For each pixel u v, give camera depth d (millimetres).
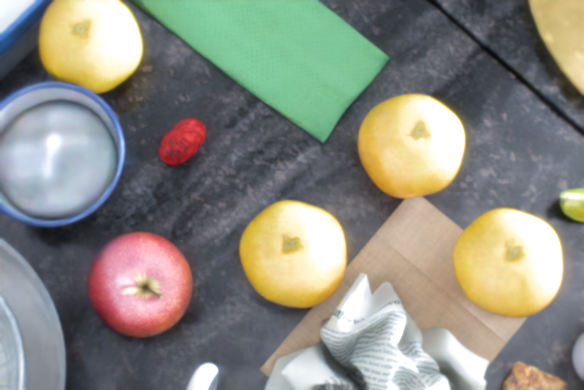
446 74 931
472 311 883
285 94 923
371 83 930
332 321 827
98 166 887
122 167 917
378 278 890
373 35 939
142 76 934
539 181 910
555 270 828
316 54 928
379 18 942
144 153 919
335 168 915
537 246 823
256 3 938
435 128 848
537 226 832
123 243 839
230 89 930
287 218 837
